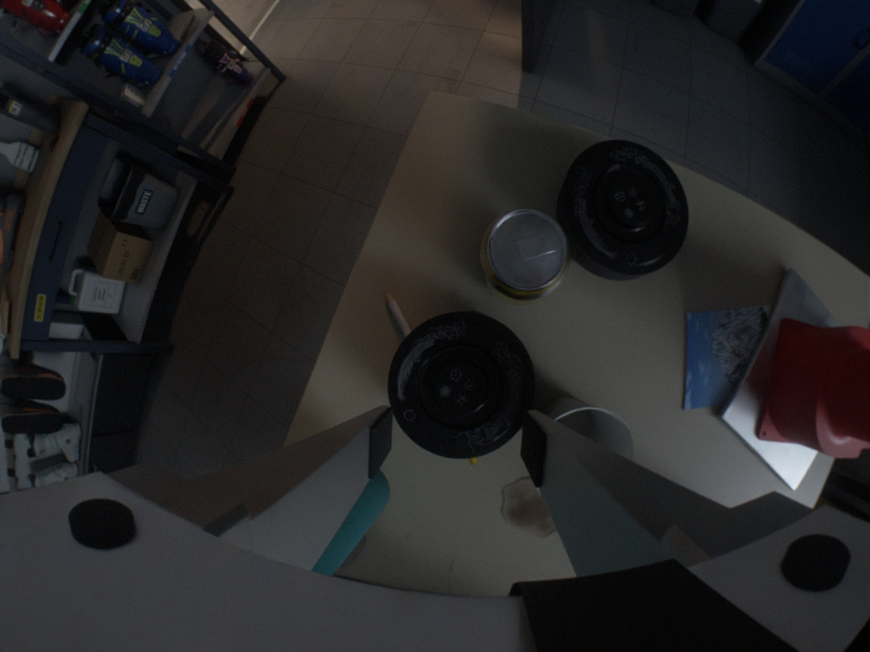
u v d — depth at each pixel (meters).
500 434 0.250
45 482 0.933
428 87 1.235
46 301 0.810
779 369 0.177
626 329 0.269
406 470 0.313
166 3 1.132
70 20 0.597
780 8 0.482
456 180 0.354
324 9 1.556
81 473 1.096
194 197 1.582
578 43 1.056
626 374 0.260
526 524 0.260
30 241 0.695
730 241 0.238
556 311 0.296
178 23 1.105
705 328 0.235
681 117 0.876
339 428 0.096
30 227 0.718
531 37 0.923
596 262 0.256
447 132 0.368
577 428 0.264
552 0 1.086
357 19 1.451
